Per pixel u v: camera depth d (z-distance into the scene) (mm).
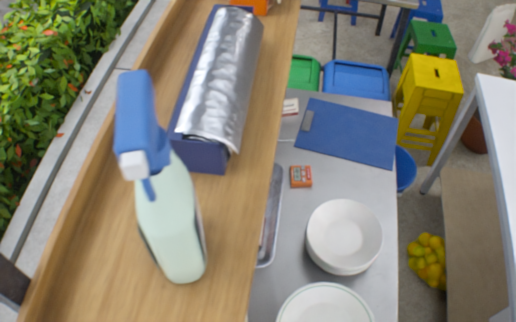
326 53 2925
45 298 451
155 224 367
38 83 2279
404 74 2131
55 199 2168
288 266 1061
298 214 1155
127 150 267
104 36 2785
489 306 1582
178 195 365
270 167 587
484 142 2266
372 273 1047
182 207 372
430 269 1812
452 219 1848
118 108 286
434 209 2147
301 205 1173
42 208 2130
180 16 815
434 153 2230
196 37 770
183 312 460
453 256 1732
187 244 404
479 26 3239
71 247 506
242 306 466
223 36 651
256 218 538
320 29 3105
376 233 1040
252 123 637
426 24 2437
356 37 3054
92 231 521
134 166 261
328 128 1343
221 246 513
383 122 1363
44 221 2082
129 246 510
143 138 269
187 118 543
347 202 1091
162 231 372
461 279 1664
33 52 2256
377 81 2085
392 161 1264
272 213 1152
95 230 522
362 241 1049
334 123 1357
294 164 1259
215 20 684
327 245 1043
